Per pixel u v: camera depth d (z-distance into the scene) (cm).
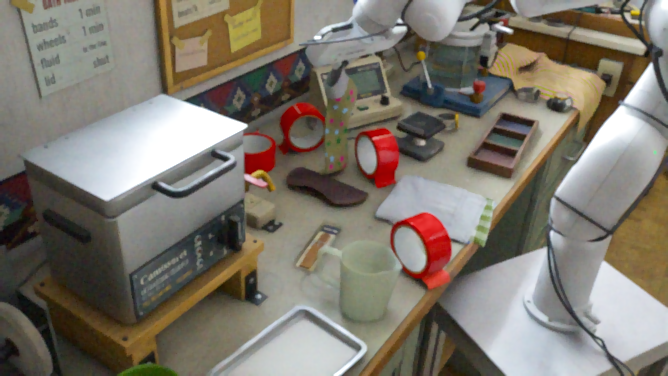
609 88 212.2
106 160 74.2
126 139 78.9
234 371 84.2
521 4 90.4
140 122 83.1
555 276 107.7
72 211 72.3
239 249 86.3
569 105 163.4
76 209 71.6
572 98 167.8
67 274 80.4
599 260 104.6
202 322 92.3
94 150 76.1
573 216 93.0
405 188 124.8
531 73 184.0
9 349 68.9
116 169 72.5
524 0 89.8
